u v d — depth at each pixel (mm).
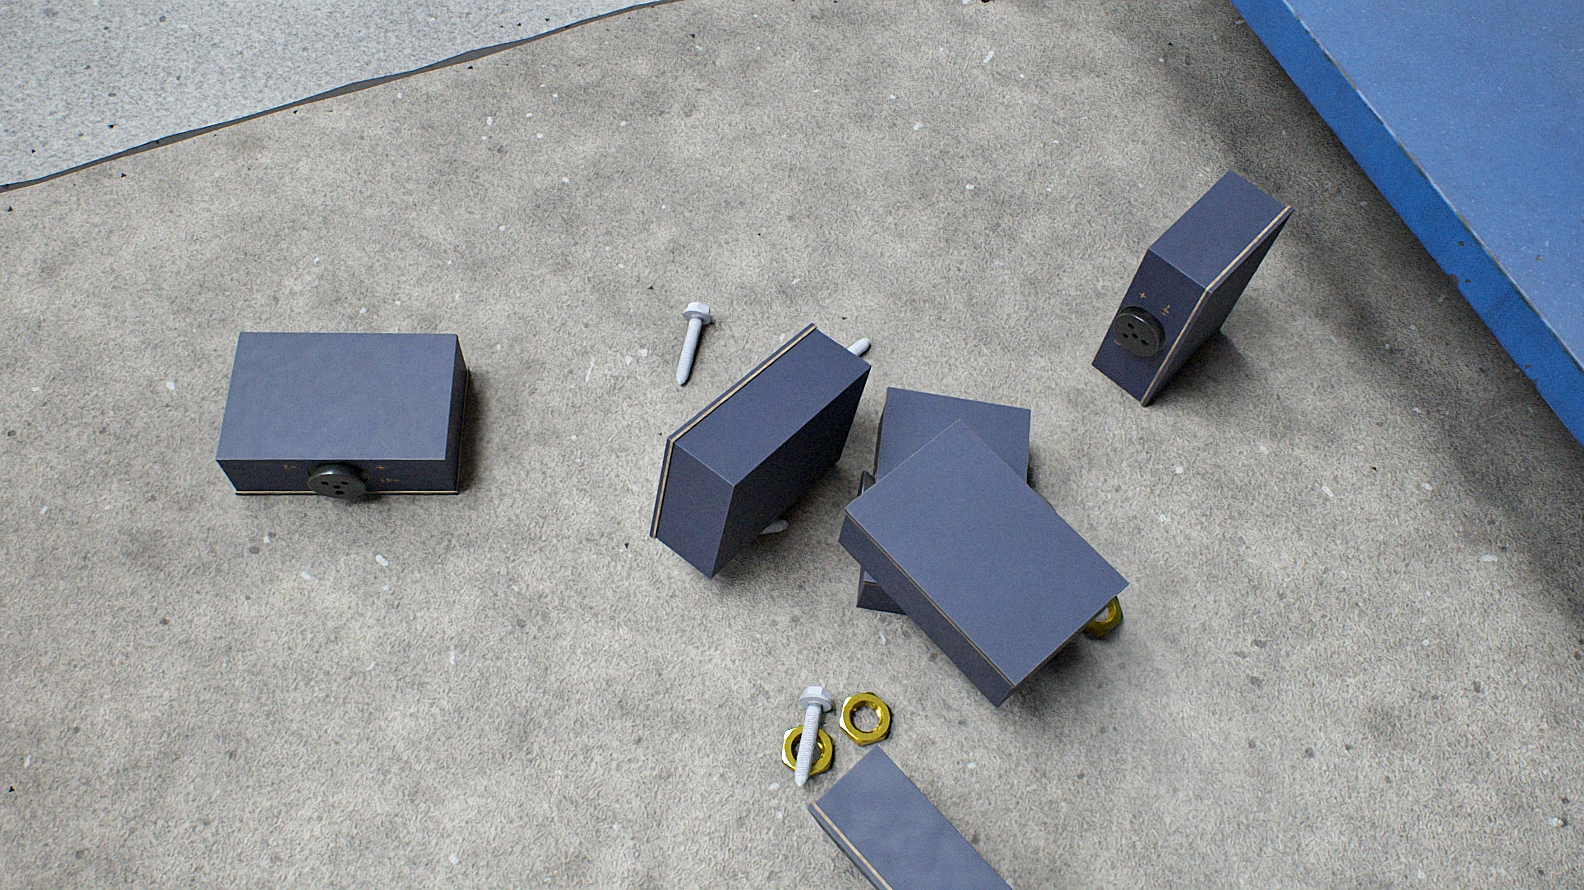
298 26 884
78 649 670
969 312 814
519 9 907
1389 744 700
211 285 781
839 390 676
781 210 841
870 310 809
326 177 825
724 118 874
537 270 804
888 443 717
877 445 751
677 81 887
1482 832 681
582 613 700
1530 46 678
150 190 810
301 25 885
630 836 647
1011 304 819
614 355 779
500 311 788
